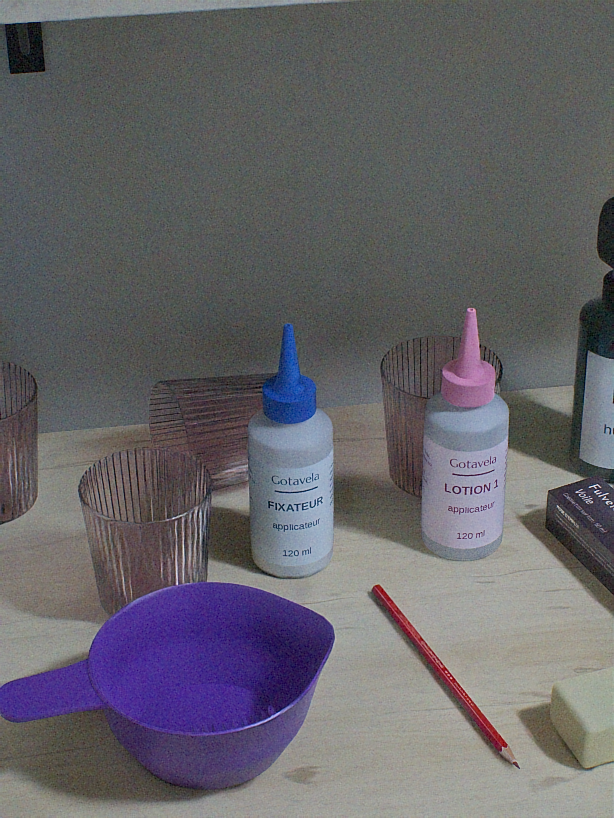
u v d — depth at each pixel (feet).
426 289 4.339
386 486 4.191
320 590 3.888
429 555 3.982
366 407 4.459
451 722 3.555
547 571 3.933
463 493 3.860
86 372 4.324
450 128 4.129
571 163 4.219
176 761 3.302
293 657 3.542
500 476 3.880
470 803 3.378
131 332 4.285
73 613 3.834
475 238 4.286
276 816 3.357
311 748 3.500
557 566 3.946
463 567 3.947
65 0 2.994
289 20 3.940
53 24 3.870
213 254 4.209
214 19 3.915
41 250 4.141
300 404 3.726
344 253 4.257
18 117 3.967
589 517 3.921
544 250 4.330
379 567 3.950
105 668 3.475
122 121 4.006
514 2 3.993
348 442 4.337
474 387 3.761
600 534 3.872
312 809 3.370
